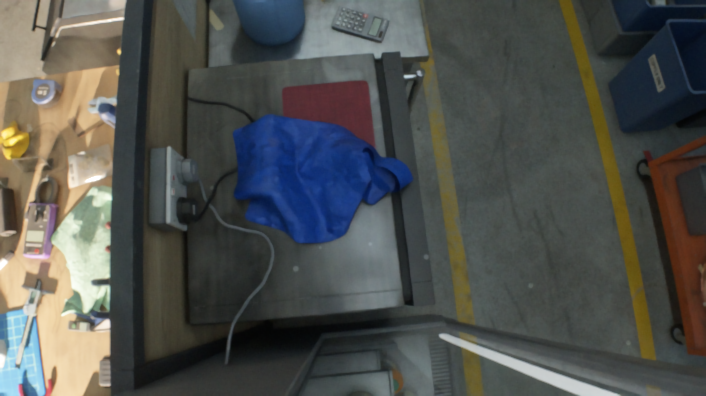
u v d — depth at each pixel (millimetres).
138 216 678
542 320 1850
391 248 899
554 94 2116
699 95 1600
